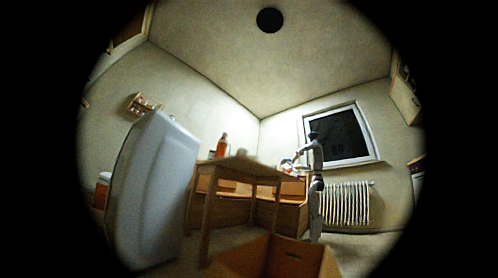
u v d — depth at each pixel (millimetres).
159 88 1133
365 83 1143
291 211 1082
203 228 497
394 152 659
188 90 1514
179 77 1390
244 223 1348
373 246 331
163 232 329
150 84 1020
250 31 989
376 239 395
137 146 286
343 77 1278
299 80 1643
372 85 1031
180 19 710
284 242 421
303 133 1891
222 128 1956
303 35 905
